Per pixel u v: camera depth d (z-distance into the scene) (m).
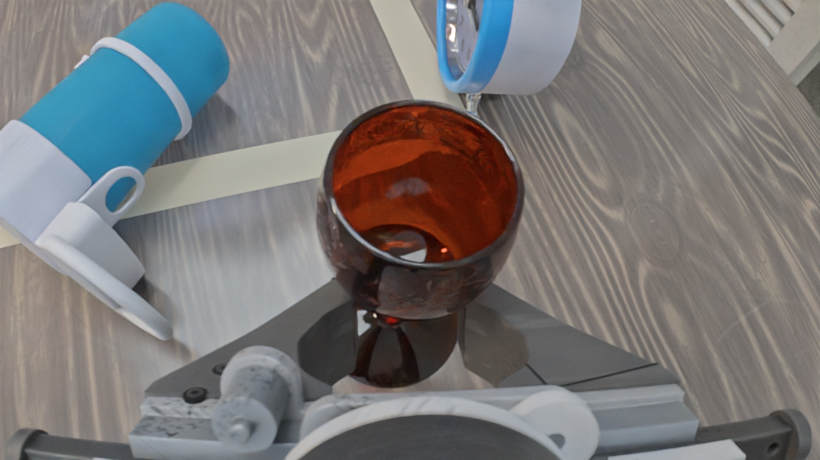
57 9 0.315
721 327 0.264
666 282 0.274
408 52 0.331
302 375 0.111
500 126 0.311
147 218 0.250
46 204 0.185
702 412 0.239
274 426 0.085
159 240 0.245
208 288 0.237
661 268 0.278
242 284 0.241
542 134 0.313
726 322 0.266
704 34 0.400
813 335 0.270
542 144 0.309
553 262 0.270
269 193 0.267
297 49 0.320
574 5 0.218
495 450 0.065
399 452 0.063
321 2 0.346
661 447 0.095
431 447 0.064
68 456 0.087
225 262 0.245
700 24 0.406
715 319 0.266
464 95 0.320
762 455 0.096
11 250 0.229
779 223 0.309
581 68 0.349
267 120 0.290
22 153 0.182
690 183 0.312
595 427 0.080
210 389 0.103
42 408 0.196
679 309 0.266
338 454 0.066
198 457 0.090
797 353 0.263
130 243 0.242
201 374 0.109
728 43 0.400
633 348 0.252
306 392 0.104
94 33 0.307
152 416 0.096
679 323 0.262
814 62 0.627
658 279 0.274
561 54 0.234
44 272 0.227
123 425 0.200
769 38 0.656
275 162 0.276
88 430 0.196
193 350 0.222
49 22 0.308
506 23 0.218
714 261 0.285
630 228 0.288
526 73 0.247
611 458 0.092
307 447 0.073
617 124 0.327
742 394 0.246
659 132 0.330
